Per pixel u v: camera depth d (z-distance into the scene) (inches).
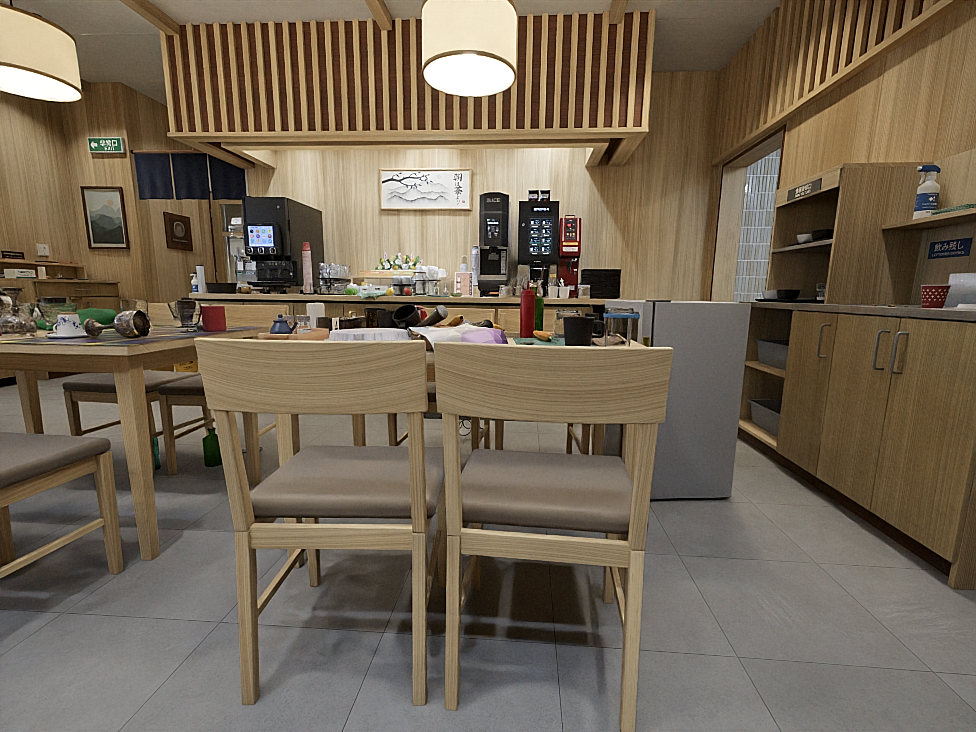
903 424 63.70
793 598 54.41
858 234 87.05
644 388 31.59
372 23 144.37
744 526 71.03
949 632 49.44
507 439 111.19
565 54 142.68
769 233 177.66
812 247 96.65
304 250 168.54
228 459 36.02
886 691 41.94
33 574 57.32
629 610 36.43
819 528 70.80
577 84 143.82
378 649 45.82
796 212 108.17
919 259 86.60
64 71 63.20
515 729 37.68
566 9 138.37
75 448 51.79
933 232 83.82
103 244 204.08
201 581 56.15
